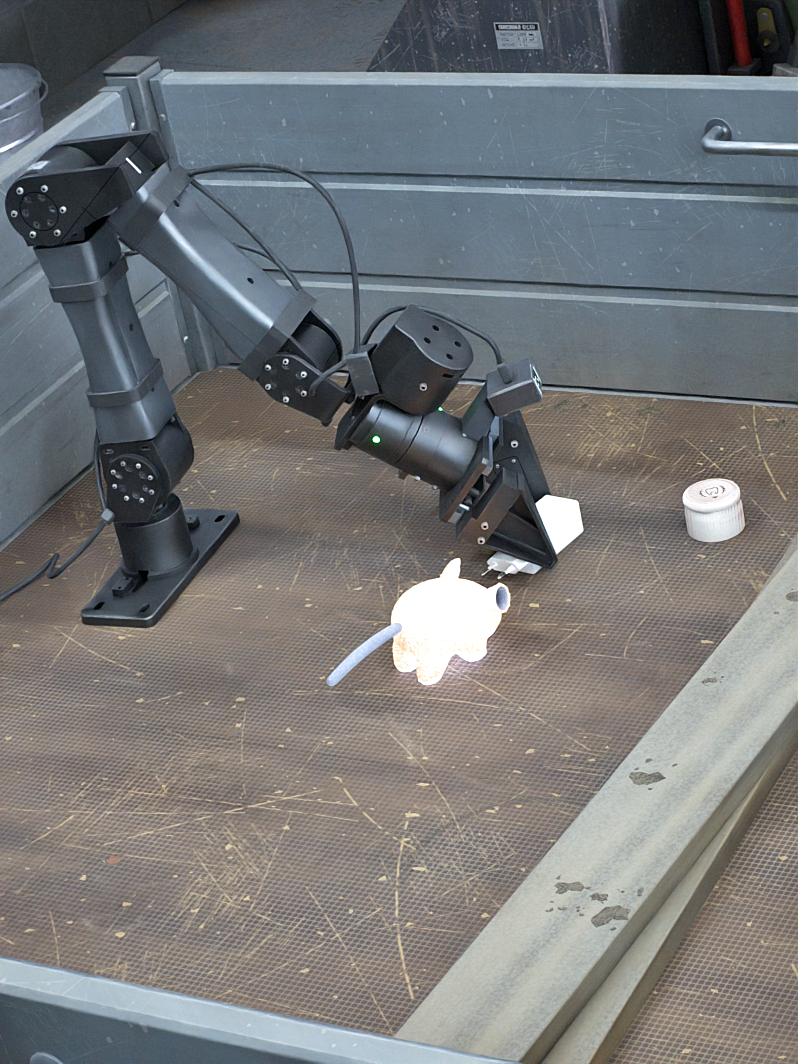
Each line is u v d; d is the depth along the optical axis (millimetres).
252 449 2732
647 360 2655
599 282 2635
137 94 2763
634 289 2624
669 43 4220
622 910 1910
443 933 2000
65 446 2730
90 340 2402
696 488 2421
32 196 2337
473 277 2703
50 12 5493
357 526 2555
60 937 2083
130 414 2430
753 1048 1825
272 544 2556
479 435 2381
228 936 2045
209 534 2574
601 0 4013
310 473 2665
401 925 2018
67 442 2733
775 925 1934
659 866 1947
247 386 2860
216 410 2825
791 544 2337
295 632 2411
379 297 2771
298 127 2709
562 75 2555
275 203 2772
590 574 2401
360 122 2671
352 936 2017
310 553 2528
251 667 2374
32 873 2164
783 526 2410
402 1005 1936
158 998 1464
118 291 2402
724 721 2088
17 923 2109
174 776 2248
